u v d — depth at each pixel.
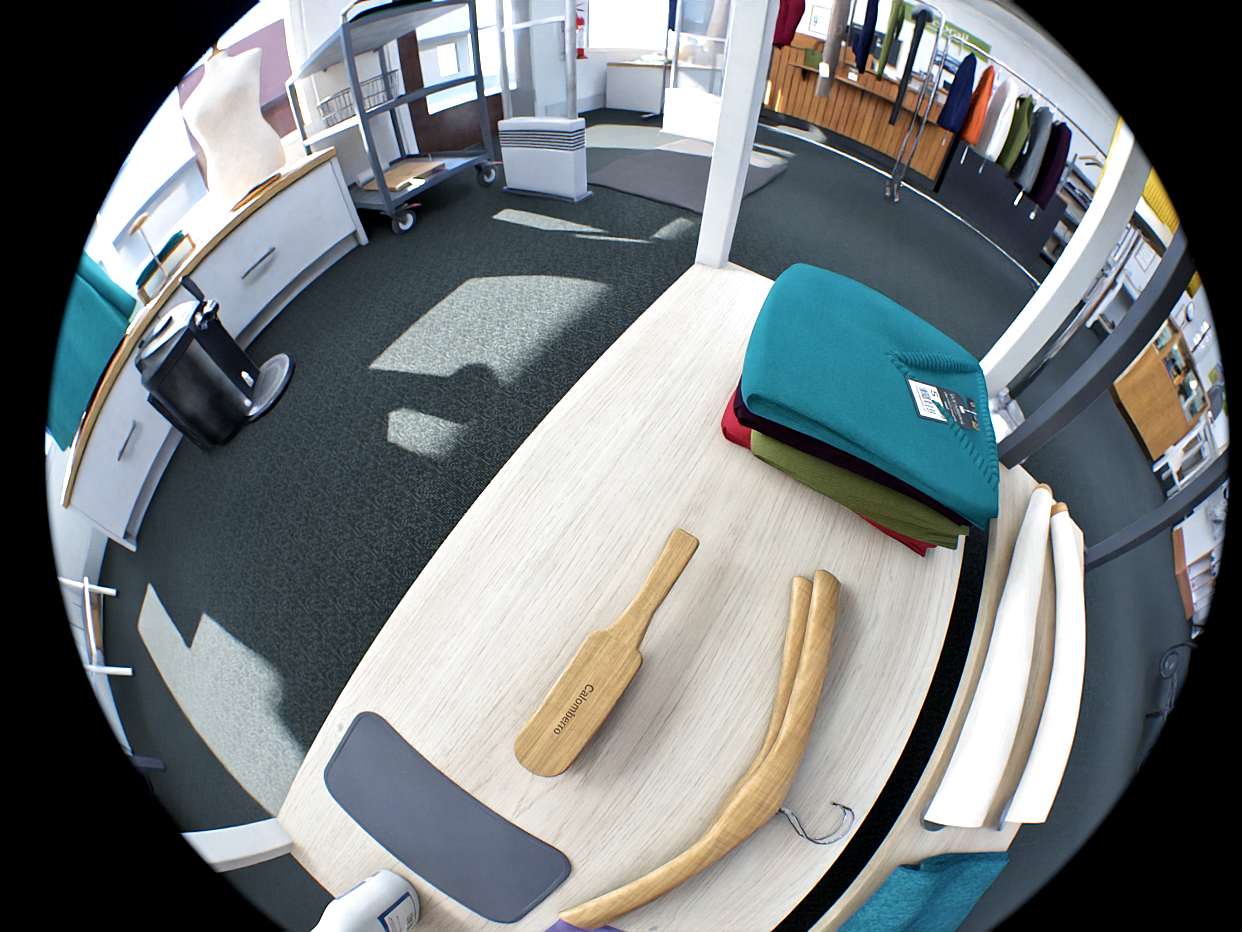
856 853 0.285
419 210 1.119
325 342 0.757
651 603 0.284
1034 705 0.234
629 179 1.187
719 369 0.440
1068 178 1.222
